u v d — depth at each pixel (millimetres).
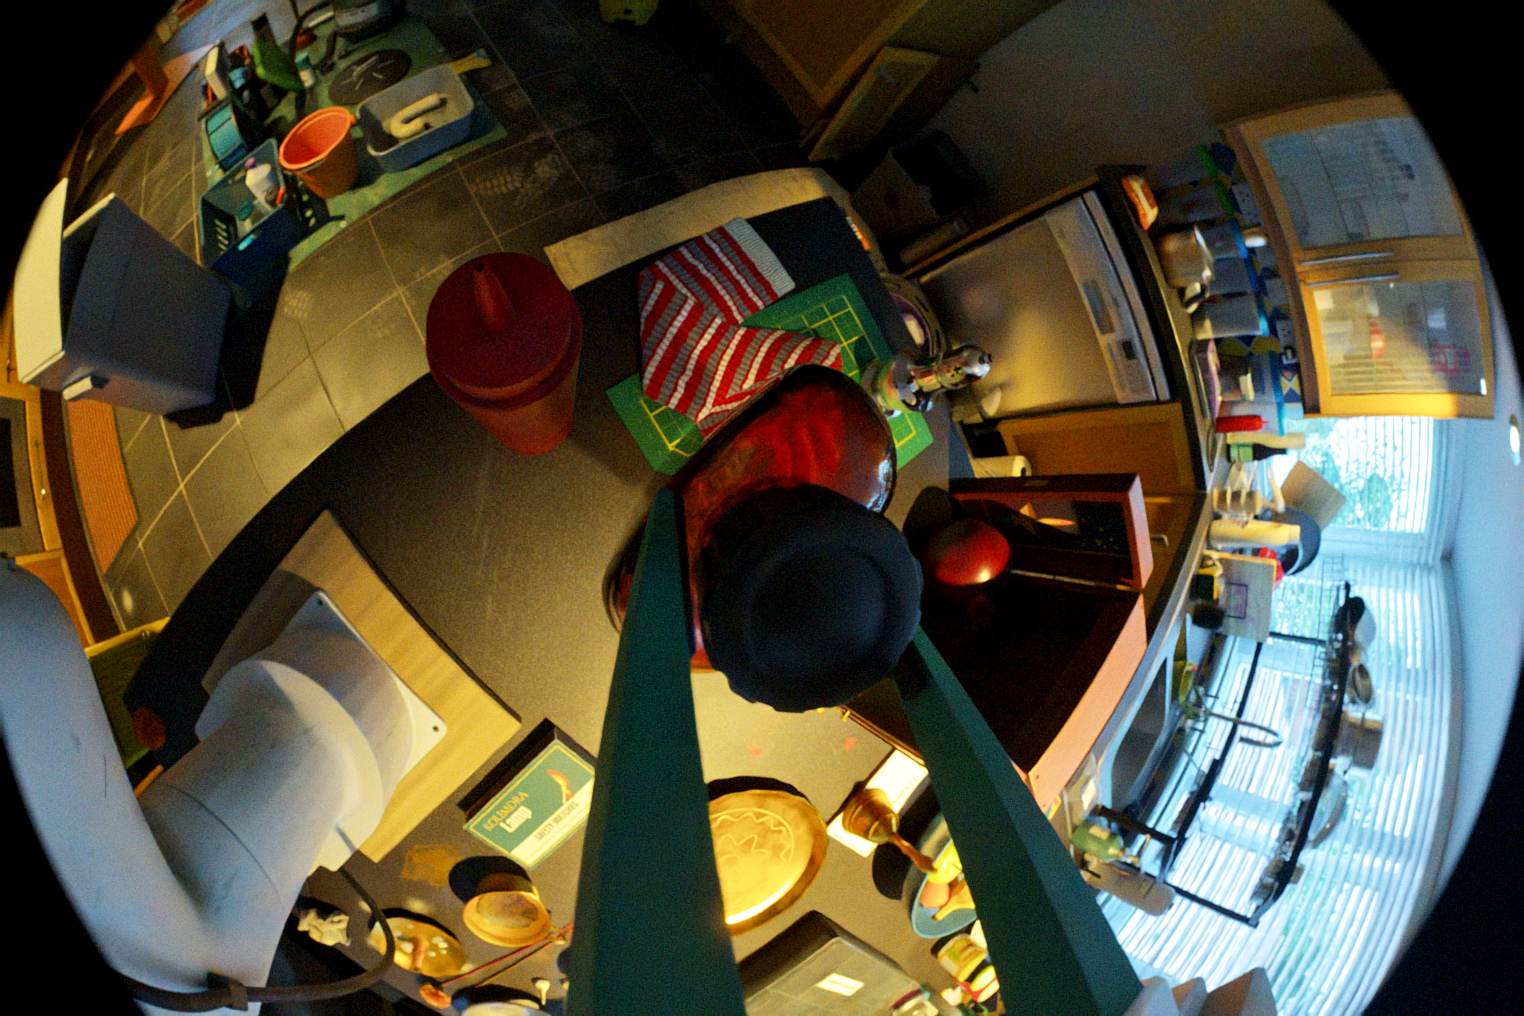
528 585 281
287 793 107
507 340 116
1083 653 275
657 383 296
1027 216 1027
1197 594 856
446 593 259
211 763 79
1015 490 351
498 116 920
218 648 177
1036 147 1126
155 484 559
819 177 1364
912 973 500
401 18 641
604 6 897
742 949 364
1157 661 753
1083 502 316
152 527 557
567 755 275
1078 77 793
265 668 142
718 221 1225
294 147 532
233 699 130
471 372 114
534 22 881
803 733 372
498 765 273
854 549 57
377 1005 734
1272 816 545
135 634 358
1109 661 257
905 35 803
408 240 881
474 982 249
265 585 191
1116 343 945
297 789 115
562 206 1049
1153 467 1052
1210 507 928
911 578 60
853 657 61
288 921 660
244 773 91
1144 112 710
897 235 1391
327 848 149
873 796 392
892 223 1360
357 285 836
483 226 966
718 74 1186
